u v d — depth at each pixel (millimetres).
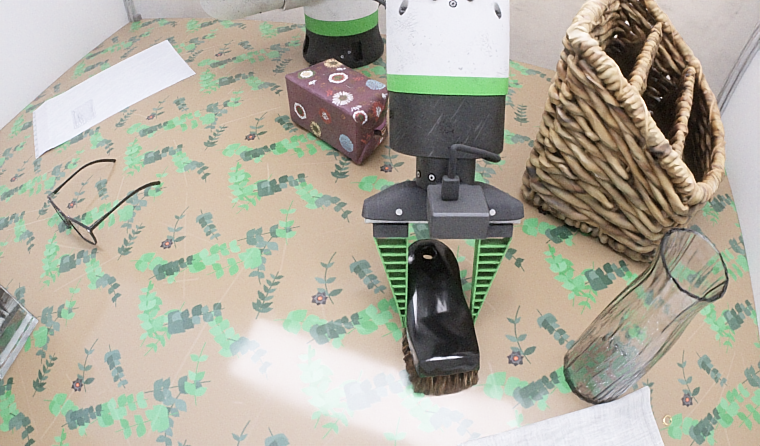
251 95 738
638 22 585
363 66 789
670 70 603
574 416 393
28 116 762
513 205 401
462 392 426
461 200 329
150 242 542
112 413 398
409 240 543
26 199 599
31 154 674
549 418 404
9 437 365
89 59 897
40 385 407
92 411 397
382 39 817
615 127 416
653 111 671
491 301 490
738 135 600
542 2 803
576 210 531
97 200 591
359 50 779
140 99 751
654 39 508
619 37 627
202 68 807
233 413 410
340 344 460
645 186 438
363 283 506
